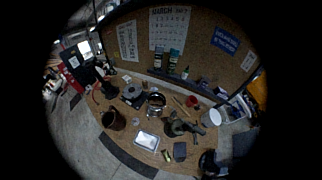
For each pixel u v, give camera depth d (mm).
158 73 431
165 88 666
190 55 313
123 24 281
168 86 1951
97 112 404
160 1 100
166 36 288
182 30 219
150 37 330
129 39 391
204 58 274
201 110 485
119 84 678
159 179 378
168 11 152
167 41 312
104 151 600
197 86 346
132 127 377
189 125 193
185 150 261
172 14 161
